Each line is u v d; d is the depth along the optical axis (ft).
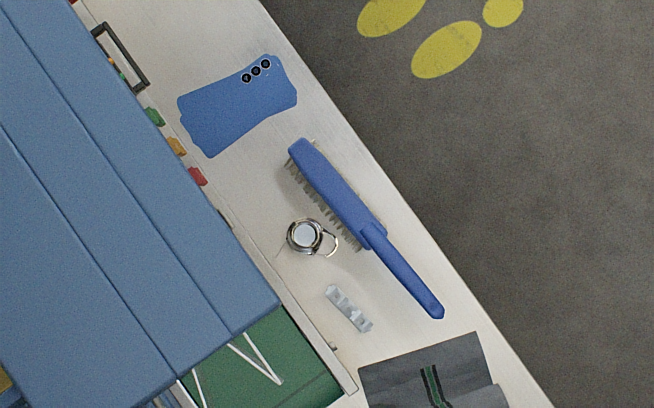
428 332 5.484
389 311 5.492
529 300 8.112
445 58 8.244
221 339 3.933
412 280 5.263
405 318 5.490
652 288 8.119
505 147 8.198
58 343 3.931
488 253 8.138
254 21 5.602
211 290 3.946
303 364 5.179
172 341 3.932
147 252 3.956
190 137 5.558
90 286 3.947
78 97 3.998
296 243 5.462
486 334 5.484
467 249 8.141
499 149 8.197
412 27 8.266
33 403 3.915
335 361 5.167
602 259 8.135
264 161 5.549
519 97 8.226
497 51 8.252
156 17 5.604
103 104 3.996
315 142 5.556
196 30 5.599
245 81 5.562
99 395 3.917
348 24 8.267
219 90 5.560
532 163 8.189
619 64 8.245
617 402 8.056
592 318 8.102
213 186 5.231
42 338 3.933
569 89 8.231
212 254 3.955
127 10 5.607
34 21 4.019
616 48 8.255
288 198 5.535
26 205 3.969
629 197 8.170
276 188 5.538
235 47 5.592
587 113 8.217
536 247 8.142
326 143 5.555
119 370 3.924
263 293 3.945
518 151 8.195
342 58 8.248
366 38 8.259
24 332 3.934
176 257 3.961
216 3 5.609
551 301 8.112
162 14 5.605
